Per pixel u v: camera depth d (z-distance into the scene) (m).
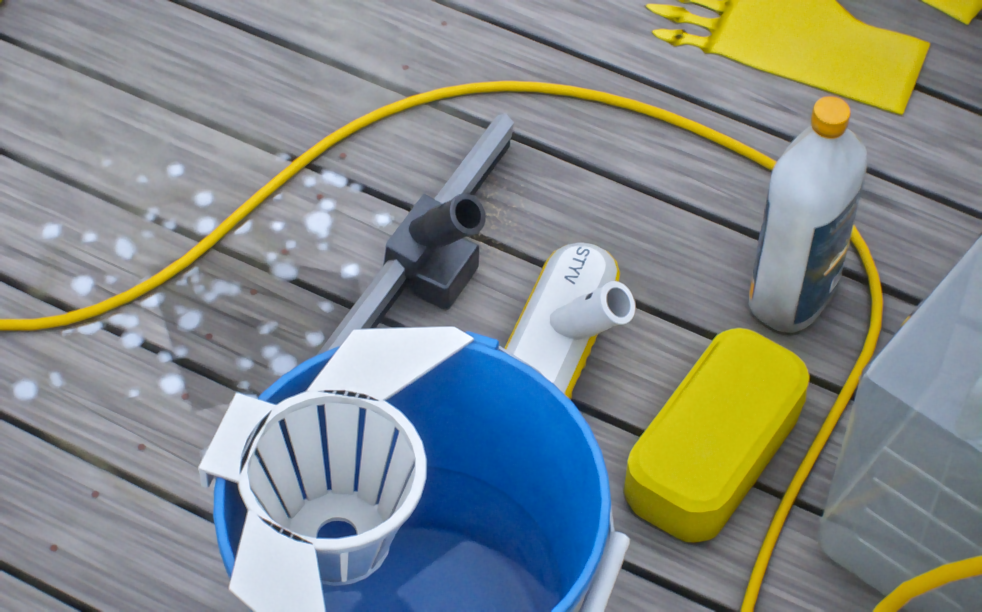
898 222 2.048
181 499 1.863
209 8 2.203
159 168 2.077
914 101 2.139
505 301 1.989
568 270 1.934
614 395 1.930
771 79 2.153
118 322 1.968
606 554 1.587
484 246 2.026
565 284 1.925
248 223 2.039
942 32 2.196
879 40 2.182
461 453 1.731
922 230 2.043
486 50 2.171
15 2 2.206
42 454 1.884
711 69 2.160
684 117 2.122
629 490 1.831
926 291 2.000
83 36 2.179
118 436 1.897
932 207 2.059
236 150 2.092
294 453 1.640
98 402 1.918
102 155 2.086
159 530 1.841
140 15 2.196
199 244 2.009
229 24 2.204
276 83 2.143
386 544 1.606
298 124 2.112
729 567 1.826
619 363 1.950
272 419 1.601
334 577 1.623
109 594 1.804
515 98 2.133
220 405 1.918
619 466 1.885
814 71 2.156
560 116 2.120
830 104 1.792
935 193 2.072
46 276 1.998
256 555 1.532
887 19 2.205
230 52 2.167
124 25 2.188
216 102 2.128
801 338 1.969
